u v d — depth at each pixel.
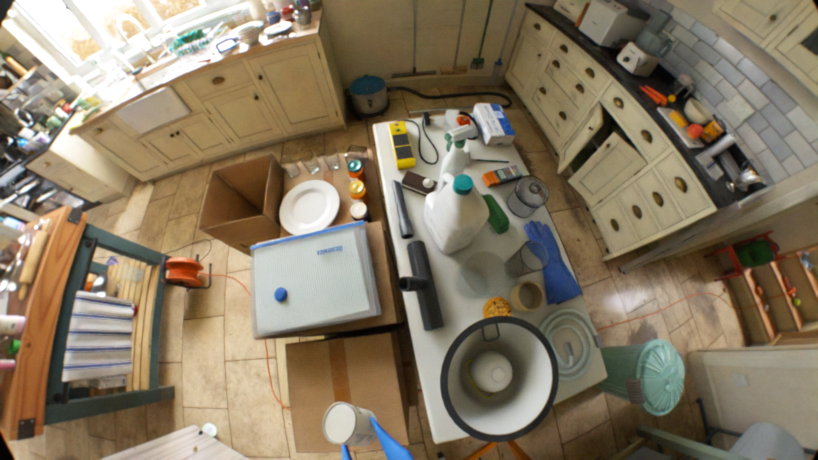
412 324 0.627
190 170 1.785
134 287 1.099
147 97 0.998
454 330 0.621
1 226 0.381
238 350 1.189
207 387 1.071
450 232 0.556
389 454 0.274
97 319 0.660
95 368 0.581
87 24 0.737
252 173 0.980
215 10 1.133
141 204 1.626
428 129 0.939
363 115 1.913
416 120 0.962
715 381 0.906
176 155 1.524
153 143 1.330
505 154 0.891
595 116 1.206
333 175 1.005
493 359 0.539
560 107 1.577
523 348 0.558
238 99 1.328
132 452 0.498
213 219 0.850
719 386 0.872
